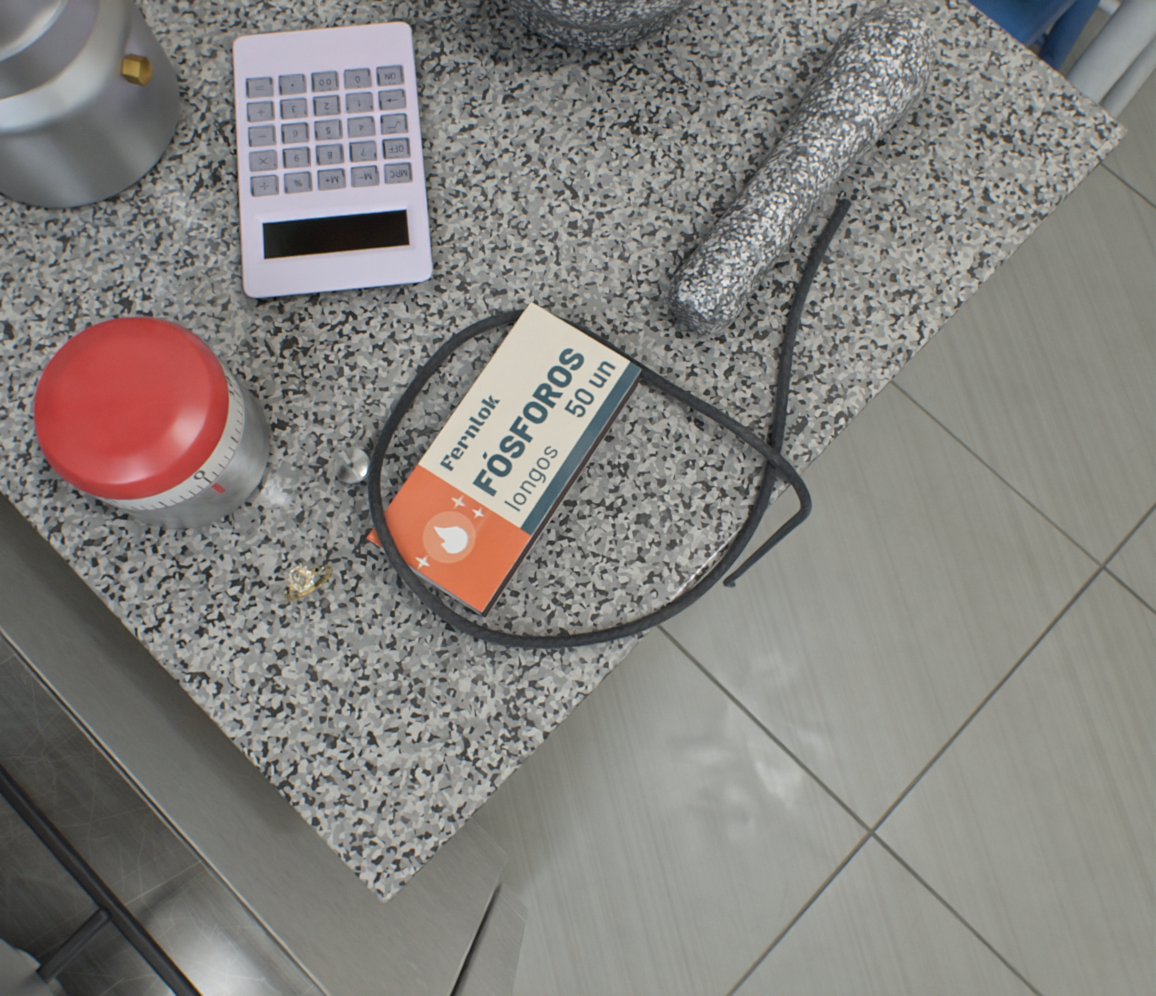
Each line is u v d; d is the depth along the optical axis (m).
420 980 0.494
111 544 0.366
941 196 0.401
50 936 0.388
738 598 1.251
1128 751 1.216
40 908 0.390
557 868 1.178
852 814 1.198
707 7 0.419
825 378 0.384
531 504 0.351
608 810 1.193
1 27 0.312
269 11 0.416
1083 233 1.367
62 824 0.397
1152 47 1.219
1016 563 1.265
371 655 0.359
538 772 1.202
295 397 0.379
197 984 0.385
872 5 0.420
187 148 0.402
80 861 0.364
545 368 0.362
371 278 0.381
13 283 0.388
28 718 0.406
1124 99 1.297
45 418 0.314
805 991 1.152
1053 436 1.303
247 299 0.388
